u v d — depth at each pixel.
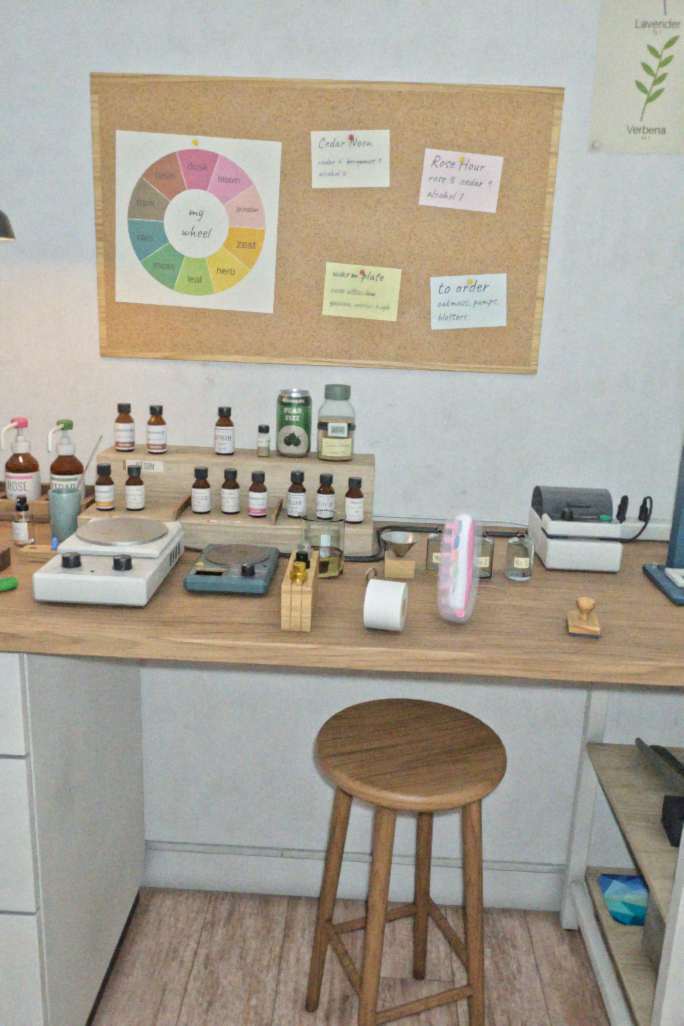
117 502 1.536
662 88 1.462
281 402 1.541
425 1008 1.409
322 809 1.865
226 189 1.524
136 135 1.507
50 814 1.269
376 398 1.625
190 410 1.645
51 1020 1.315
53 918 1.303
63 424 1.549
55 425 1.664
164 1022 1.572
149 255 1.560
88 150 1.529
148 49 1.481
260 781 1.853
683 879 1.184
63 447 1.558
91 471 1.685
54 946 1.313
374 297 1.563
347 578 1.330
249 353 1.600
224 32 1.470
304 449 1.563
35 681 1.185
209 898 1.893
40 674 1.202
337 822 1.474
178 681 1.798
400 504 1.677
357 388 1.621
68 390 1.645
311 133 1.494
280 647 1.078
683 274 1.543
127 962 1.707
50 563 1.207
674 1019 1.240
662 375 1.592
